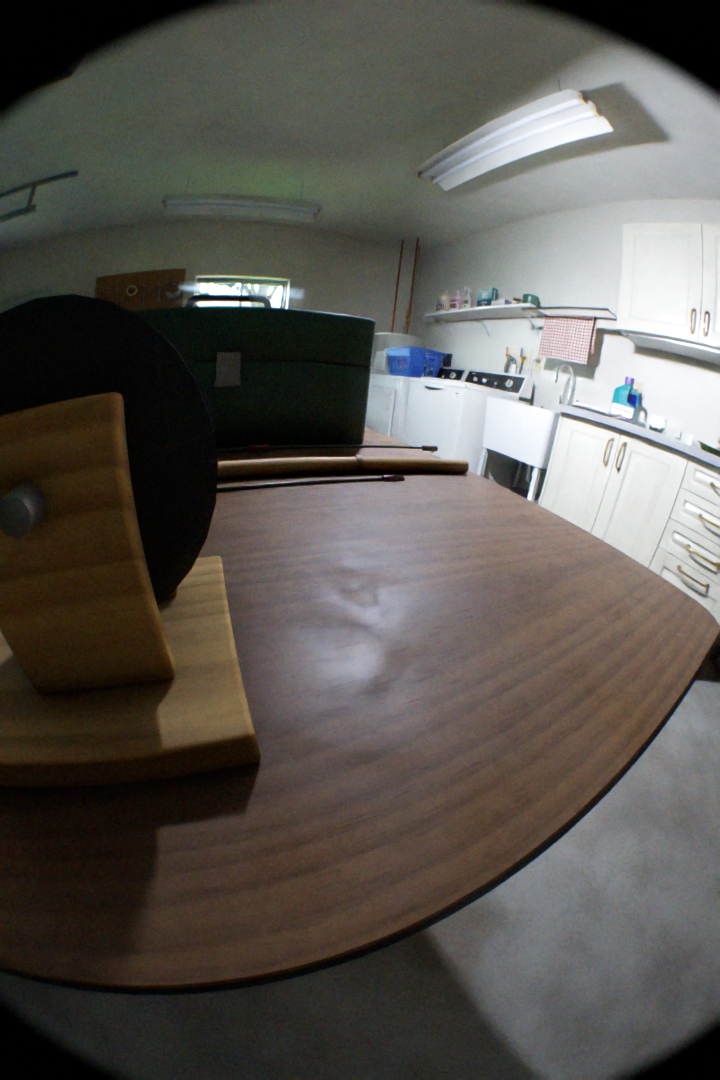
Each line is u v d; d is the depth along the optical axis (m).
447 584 0.183
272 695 0.109
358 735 0.099
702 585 0.987
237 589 0.159
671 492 1.107
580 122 0.428
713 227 0.541
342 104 0.726
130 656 0.078
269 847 0.064
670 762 0.730
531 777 0.087
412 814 0.077
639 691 0.118
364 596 0.166
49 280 1.614
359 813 0.076
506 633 0.150
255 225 2.288
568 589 0.191
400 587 0.176
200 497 0.080
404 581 0.182
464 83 0.481
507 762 0.092
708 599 0.991
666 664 0.133
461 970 0.331
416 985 0.307
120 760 0.063
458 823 0.075
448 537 0.238
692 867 0.401
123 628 0.074
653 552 1.227
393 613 0.157
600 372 1.754
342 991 0.292
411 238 2.657
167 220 1.881
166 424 0.068
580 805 0.076
